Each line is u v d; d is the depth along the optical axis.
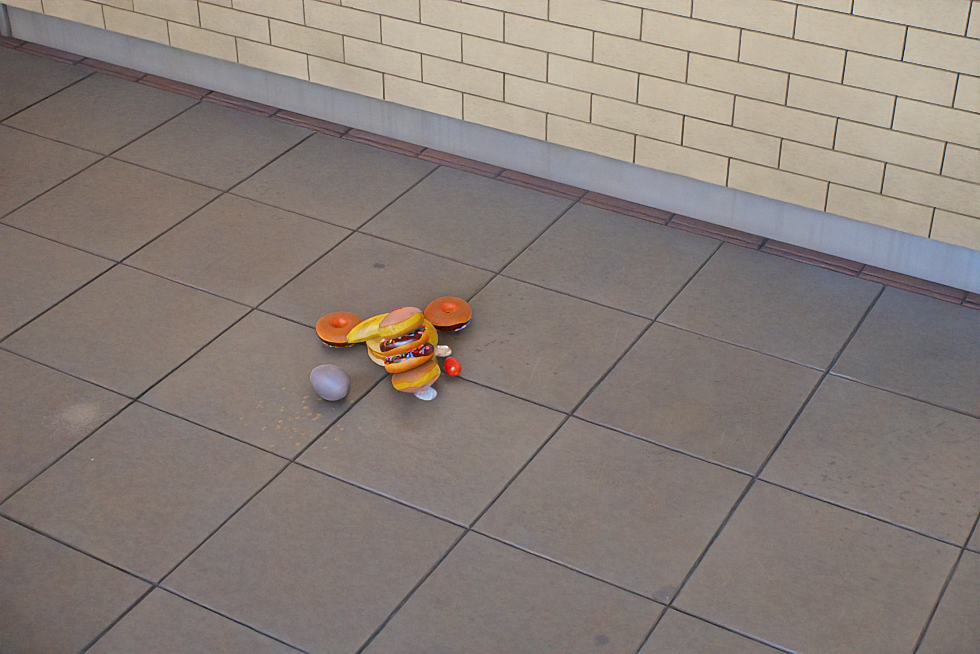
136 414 2.525
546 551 2.239
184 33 3.488
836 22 2.662
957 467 2.398
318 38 3.289
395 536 2.268
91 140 3.375
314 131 3.408
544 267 2.913
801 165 2.835
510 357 2.660
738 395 2.562
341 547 2.248
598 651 2.069
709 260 2.932
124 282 2.874
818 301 2.807
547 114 3.086
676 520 2.296
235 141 3.368
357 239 3.005
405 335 2.529
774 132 2.830
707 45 2.813
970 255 2.795
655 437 2.467
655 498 2.339
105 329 2.739
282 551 2.242
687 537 2.263
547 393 2.569
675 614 2.128
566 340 2.703
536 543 2.254
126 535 2.273
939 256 2.828
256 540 2.262
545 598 2.156
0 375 2.620
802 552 2.235
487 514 2.309
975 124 2.623
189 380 2.606
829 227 2.918
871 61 2.664
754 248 2.973
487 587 2.175
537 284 2.863
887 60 2.648
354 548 2.246
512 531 2.277
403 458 2.424
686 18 2.809
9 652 2.073
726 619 2.119
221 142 3.364
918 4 2.571
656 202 3.096
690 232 3.029
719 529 2.283
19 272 2.906
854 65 2.684
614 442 2.457
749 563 2.215
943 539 2.258
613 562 2.218
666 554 2.232
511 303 2.807
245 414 2.524
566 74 3.005
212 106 3.520
